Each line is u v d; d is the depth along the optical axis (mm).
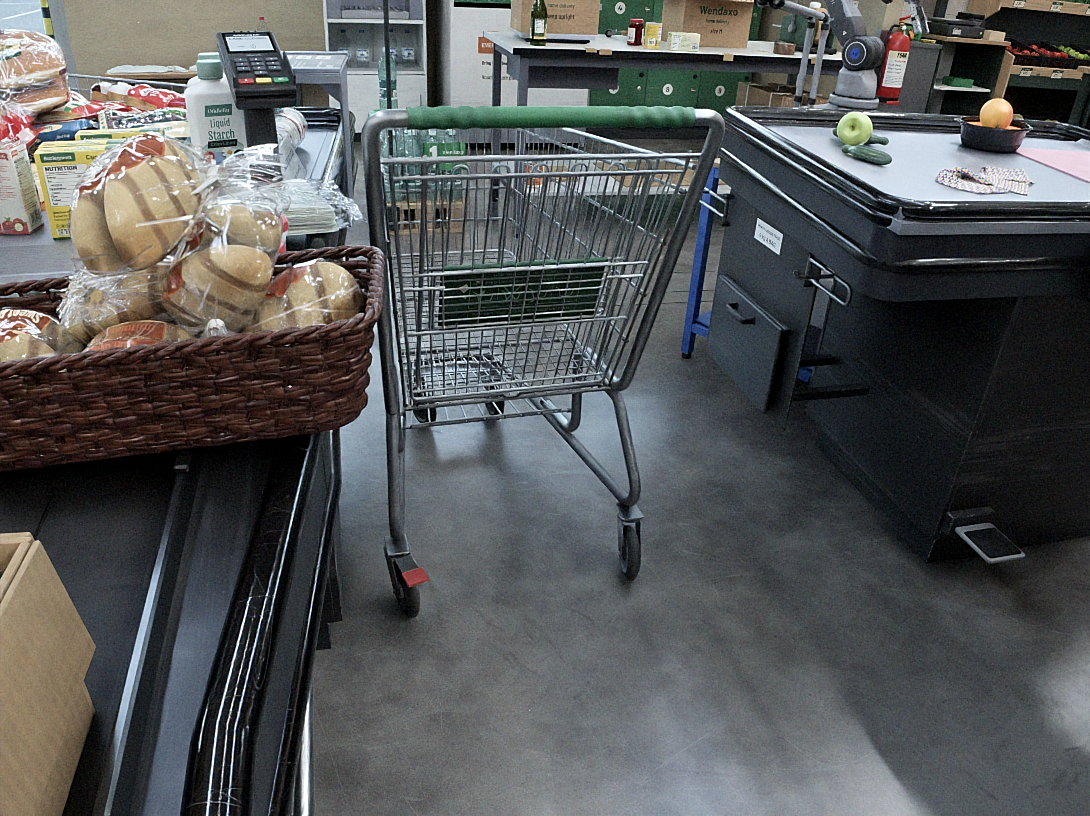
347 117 1397
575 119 1160
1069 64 6267
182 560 519
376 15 5104
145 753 393
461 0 4925
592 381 1667
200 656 450
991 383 1602
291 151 1373
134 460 614
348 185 1374
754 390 1994
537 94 5304
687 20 3728
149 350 507
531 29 3413
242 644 428
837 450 2205
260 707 406
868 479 2074
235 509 569
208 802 346
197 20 5293
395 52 5449
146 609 445
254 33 1139
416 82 5349
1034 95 7048
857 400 2048
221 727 381
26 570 336
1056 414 1697
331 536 682
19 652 319
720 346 2162
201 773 359
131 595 488
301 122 1553
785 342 1880
